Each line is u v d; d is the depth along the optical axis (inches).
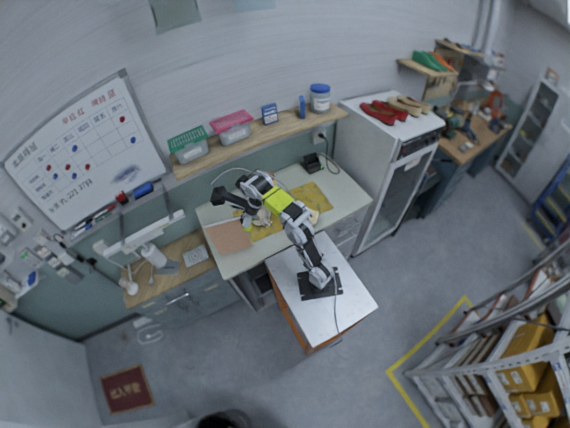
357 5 30.82
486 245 76.63
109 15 16.07
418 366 51.93
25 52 10.55
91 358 59.06
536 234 75.03
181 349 64.25
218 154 36.54
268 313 70.95
